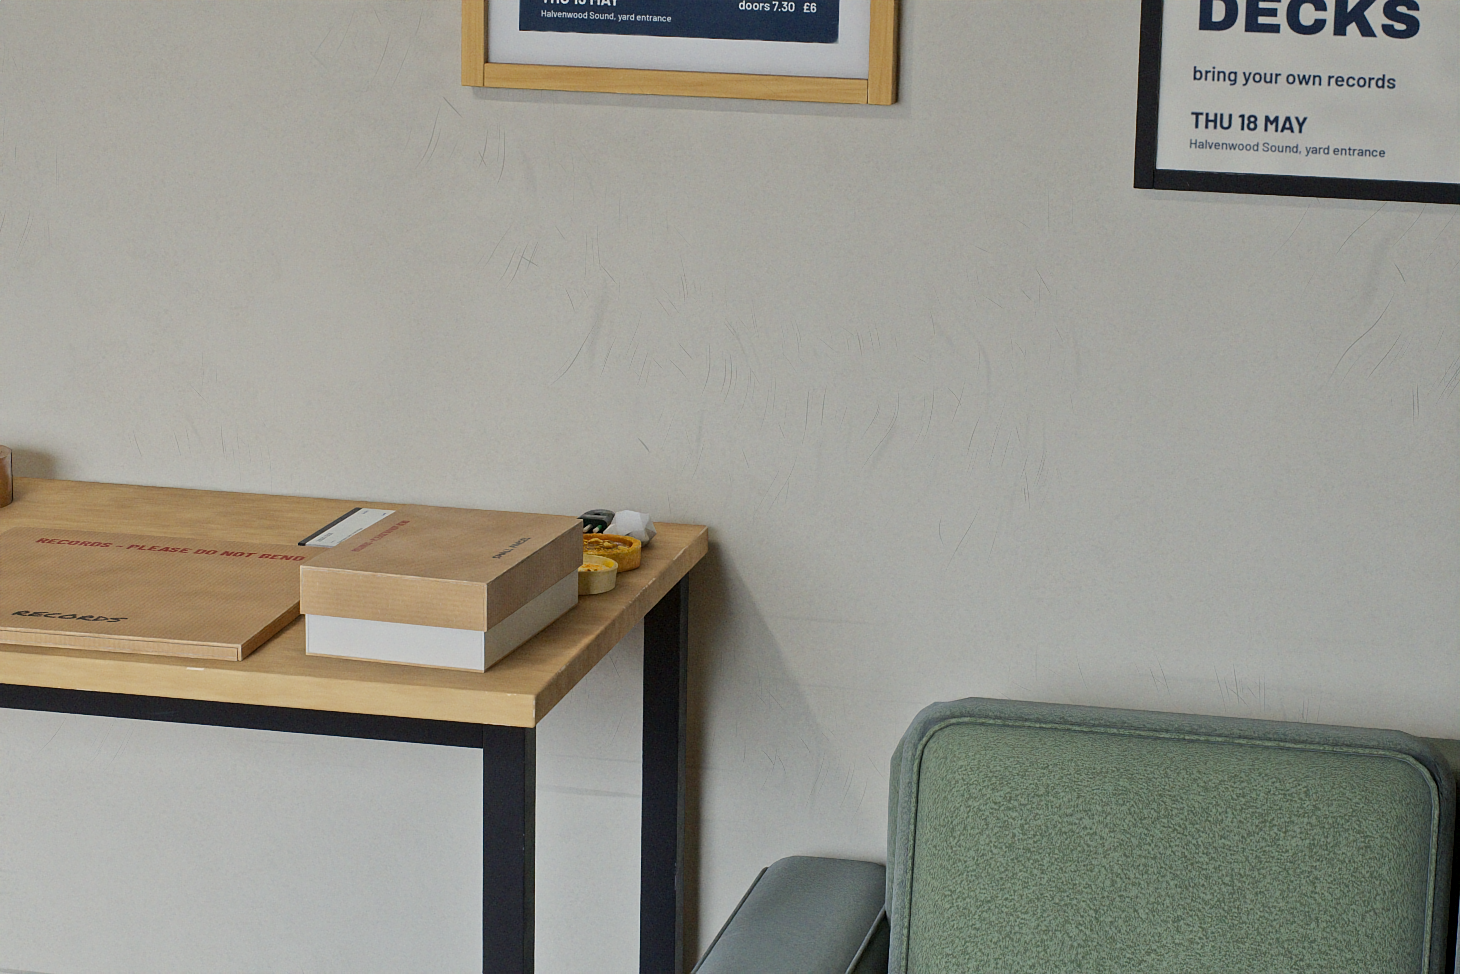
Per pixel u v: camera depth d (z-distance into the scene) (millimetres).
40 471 3607
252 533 3376
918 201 3354
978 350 3372
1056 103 3307
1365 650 3351
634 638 3506
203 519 3426
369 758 3594
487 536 3065
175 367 3552
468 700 2886
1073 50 3294
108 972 3708
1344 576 3341
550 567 3059
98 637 2976
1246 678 3381
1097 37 3286
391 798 3598
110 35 3494
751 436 3437
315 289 3503
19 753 3678
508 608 2967
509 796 2923
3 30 3517
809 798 3501
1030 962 3160
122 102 3506
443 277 3471
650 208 3412
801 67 3340
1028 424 3376
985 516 3404
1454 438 3292
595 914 3576
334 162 3471
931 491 3410
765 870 3443
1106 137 3304
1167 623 3387
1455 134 3224
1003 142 3325
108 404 3576
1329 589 3346
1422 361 3283
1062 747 3169
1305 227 3281
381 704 2904
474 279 3465
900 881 3218
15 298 3573
